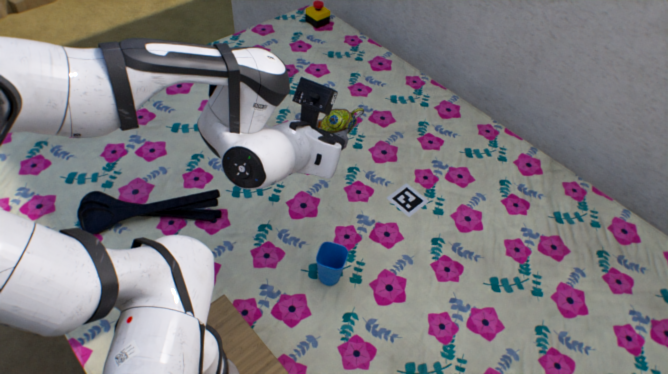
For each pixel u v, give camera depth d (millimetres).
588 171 1388
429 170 1255
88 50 534
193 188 1149
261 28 1632
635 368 942
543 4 1226
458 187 1224
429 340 947
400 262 1061
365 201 1168
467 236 1124
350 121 926
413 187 1211
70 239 491
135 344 506
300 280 1011
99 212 1045
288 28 1645
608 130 1273
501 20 1343
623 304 1037
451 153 1304
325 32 1648
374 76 1505
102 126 548
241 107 660
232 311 942
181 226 1075
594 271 1088
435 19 1519
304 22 1680
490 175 1262
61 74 492
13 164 1151
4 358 1665
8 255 424
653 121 1170
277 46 1569
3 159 1159
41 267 443
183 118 1306
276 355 902
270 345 914
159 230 1063
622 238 1159
